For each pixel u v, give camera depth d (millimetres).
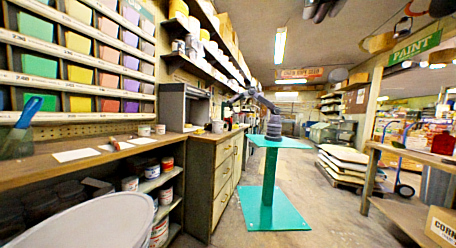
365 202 1326
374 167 1281
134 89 850
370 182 1300
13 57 463
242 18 2062
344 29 2167
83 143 603
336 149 2198
